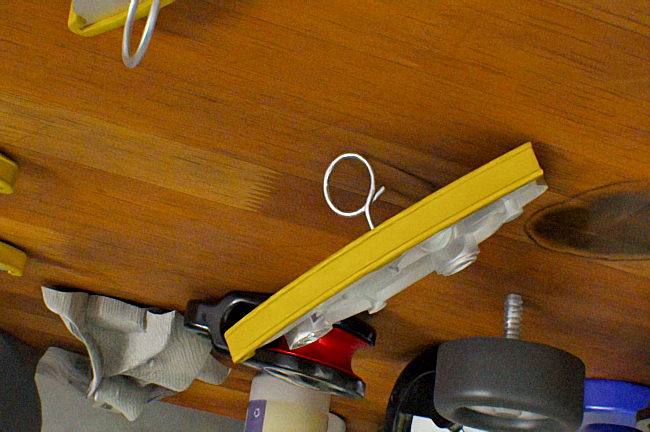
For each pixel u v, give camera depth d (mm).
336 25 236
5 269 453
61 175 360
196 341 525
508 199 294
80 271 473
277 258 403
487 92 253
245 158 317
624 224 311
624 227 313
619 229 317
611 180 286
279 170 321
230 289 456
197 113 293
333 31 239
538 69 238
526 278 374
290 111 281
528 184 272
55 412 833
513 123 265
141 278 465
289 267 411
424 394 483
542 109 256
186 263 431
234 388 674
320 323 308
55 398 837
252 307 447
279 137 298
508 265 364
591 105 249
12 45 274
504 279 379
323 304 289
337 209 298
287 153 308
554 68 237
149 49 263
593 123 258
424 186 313
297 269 412
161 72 273
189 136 309
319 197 336
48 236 430
